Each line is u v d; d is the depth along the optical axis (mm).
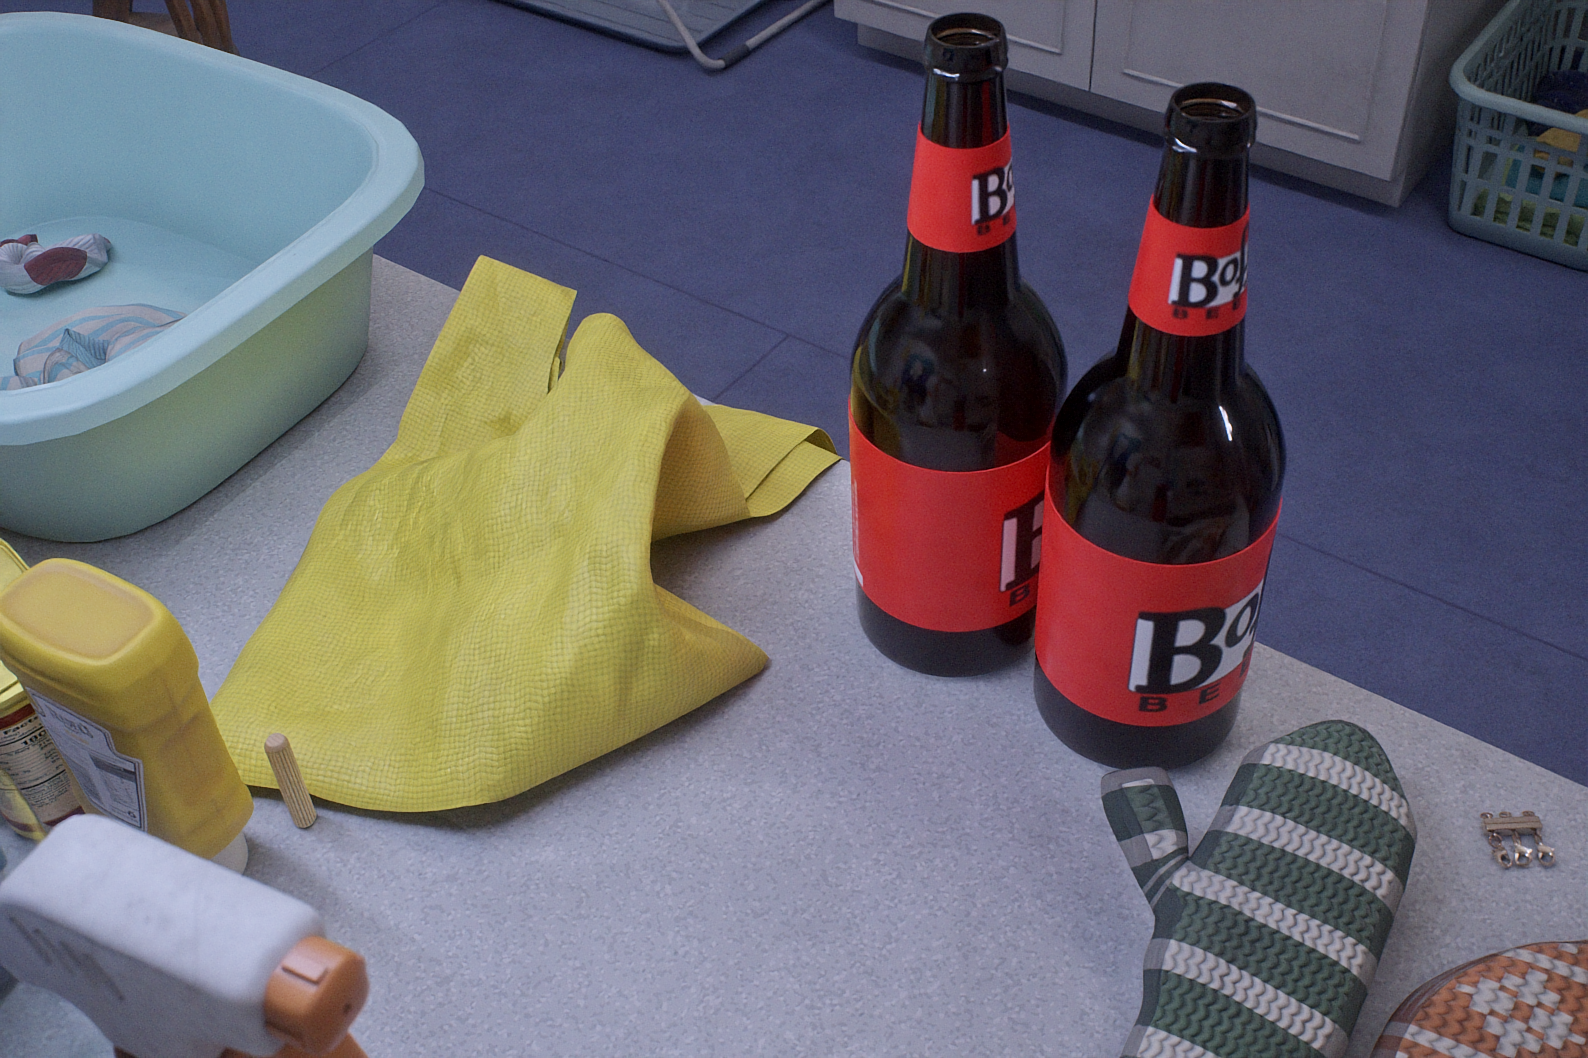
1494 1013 580
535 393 847
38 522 802
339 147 892
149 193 1003
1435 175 2650
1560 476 2130
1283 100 2520
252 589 789
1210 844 613
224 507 832
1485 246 2504
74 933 346
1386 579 2011
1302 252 2511
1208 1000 569
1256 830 612
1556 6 2700
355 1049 369
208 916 343
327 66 3068
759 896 653
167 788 600
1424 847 656
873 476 668
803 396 2311
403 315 944
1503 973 594
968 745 703
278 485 842
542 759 671
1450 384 2272
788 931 641
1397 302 2411
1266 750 639
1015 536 674
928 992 619
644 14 3154
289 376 844
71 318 911
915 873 657
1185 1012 568
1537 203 2412
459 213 2687
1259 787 624
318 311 838
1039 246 2551
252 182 950
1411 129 2477
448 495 761
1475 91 2346
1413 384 2276
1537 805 668
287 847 679
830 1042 606
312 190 924
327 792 685
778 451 834
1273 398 2266
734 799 688
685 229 2625
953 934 637
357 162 882
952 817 676
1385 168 2484
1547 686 1879
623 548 669
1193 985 573
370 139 859
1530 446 2174
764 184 2711
